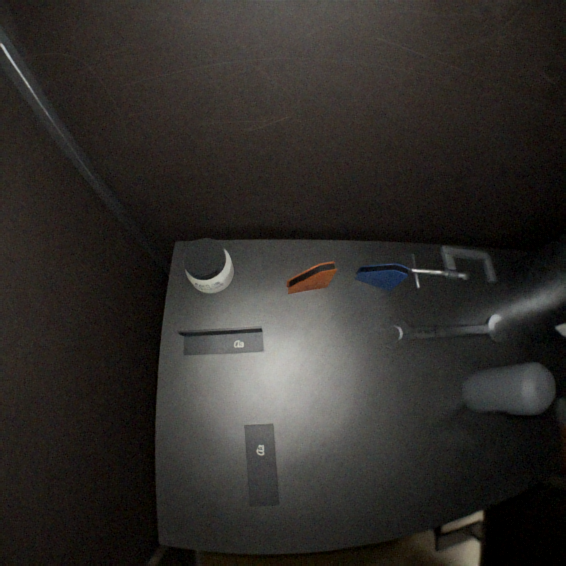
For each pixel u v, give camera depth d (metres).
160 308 0.652
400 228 0.525
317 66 0.220
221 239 0.564
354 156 0.345
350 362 0.442
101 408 0.361
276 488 0.351
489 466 0.356
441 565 0.803
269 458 0.371
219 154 0.339
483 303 0.492
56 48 0.153
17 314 0.214
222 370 0.430
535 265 0.427
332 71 0.225
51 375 0.260
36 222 0.241
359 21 0.169
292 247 0.526
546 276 0.387
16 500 0.152
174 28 0.170
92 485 0.288
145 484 0.453
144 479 0.454
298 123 0.294
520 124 0.242
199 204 0.444
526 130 0.248
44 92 0.193
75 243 0.323
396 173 0.372
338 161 0.356
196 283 0.442
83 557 0.208
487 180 0.360
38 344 0.244
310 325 0.466
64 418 0.269
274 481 0.355
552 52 0.140
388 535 0.317
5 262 0.197
